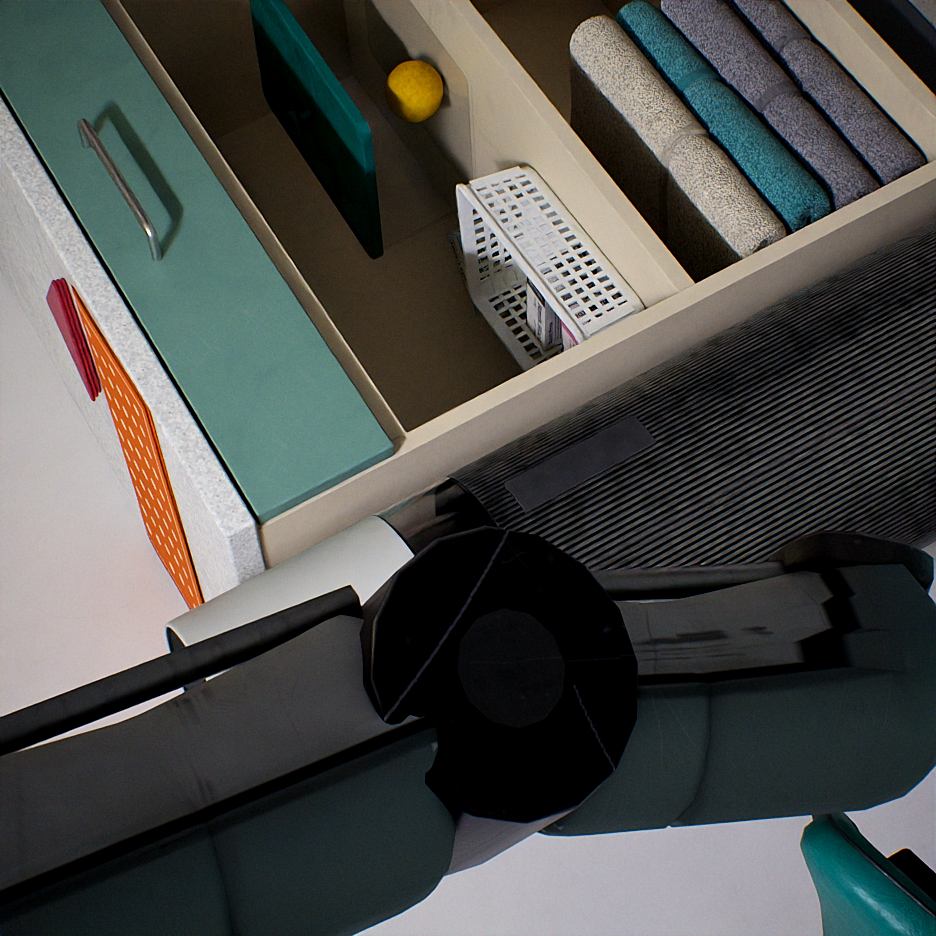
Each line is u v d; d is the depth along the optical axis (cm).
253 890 12.7
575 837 221.6
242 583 190.9
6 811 12.5
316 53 241.0
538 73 276.6
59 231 217.4
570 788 13.4
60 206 219.2
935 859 218.1
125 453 231.6
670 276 214.0
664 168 229.5
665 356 214.2
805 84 232.3
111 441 239.7
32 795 12.6
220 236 216.4
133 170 221.7
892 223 219.0
